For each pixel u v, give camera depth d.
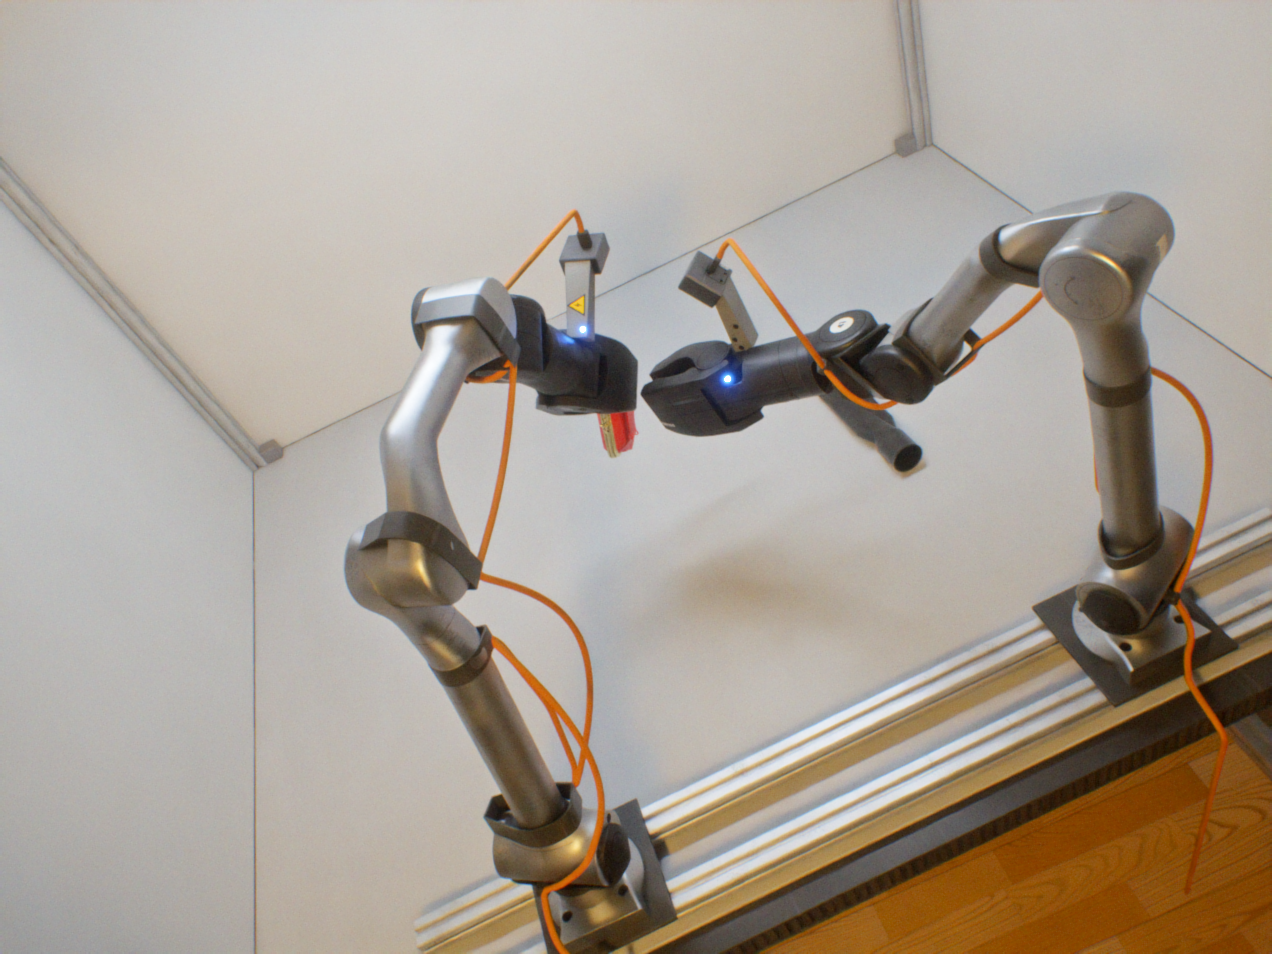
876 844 0.929
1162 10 1.039
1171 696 0.932
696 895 0.918
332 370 1.648
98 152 1.323
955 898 1.687
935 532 1.146
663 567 1.245
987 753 0.920
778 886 0.930
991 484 1.167
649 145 1.567
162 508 1.324
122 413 1.341
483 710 0.749
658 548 1.270
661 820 0.980
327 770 1.199
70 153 1.313
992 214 1.516
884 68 1.611
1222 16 0.967
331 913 1.064
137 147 1.334
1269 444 1.083
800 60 1.555
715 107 1.561
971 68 1.463
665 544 1.271
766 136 1.623
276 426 1.684
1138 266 0.627
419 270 1.581
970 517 1.145
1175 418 1.147
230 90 1.324
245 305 1.526
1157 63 1.083
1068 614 0.983
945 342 0.809
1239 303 1.135
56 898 0.832
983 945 1.626
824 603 1.129
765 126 1.610
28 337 1.202
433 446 0.696
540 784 0.812
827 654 1.082
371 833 1.117
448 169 1.488
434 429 0.702
